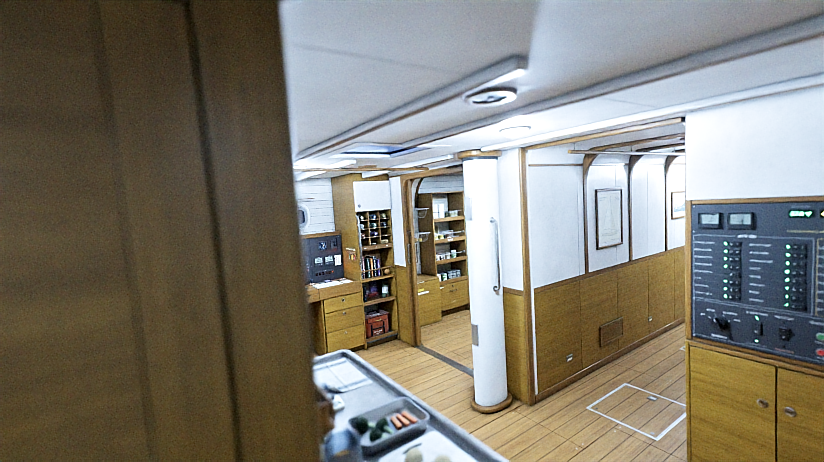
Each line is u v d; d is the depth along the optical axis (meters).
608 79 1.196
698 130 1.809
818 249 1.530
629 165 3.712
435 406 3.076
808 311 1.572
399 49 0.842
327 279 4.504
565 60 0.991
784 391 1.651
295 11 0.649
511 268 3.002
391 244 4.471
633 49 0.949
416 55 0.884
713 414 1.871
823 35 0.852
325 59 0.872
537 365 3.027
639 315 3.966
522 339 2.986
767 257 1.654
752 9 0.779
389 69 0.965
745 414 1.769
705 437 1.910
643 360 3.660
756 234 1.675
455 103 1.361
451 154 2.971
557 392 3.174
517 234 2.916
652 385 3.202
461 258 5.460
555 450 2.478
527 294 2.910
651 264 4.077
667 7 0.738
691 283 1.893
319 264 4.421
